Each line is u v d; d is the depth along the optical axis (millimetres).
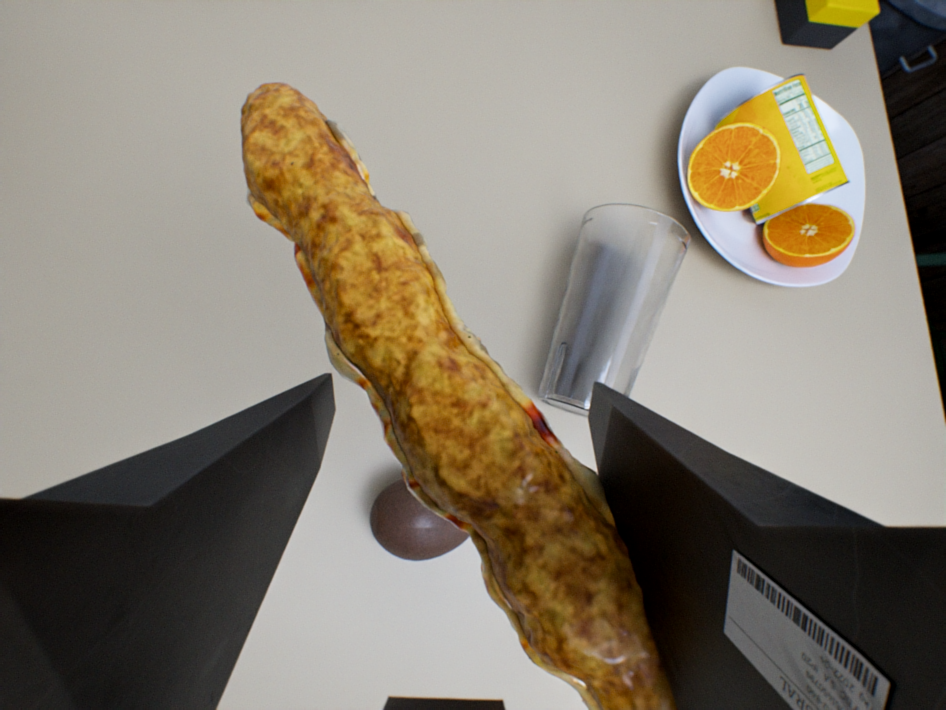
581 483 98
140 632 57
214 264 363
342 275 105
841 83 532
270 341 366
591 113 453
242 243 369
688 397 442
